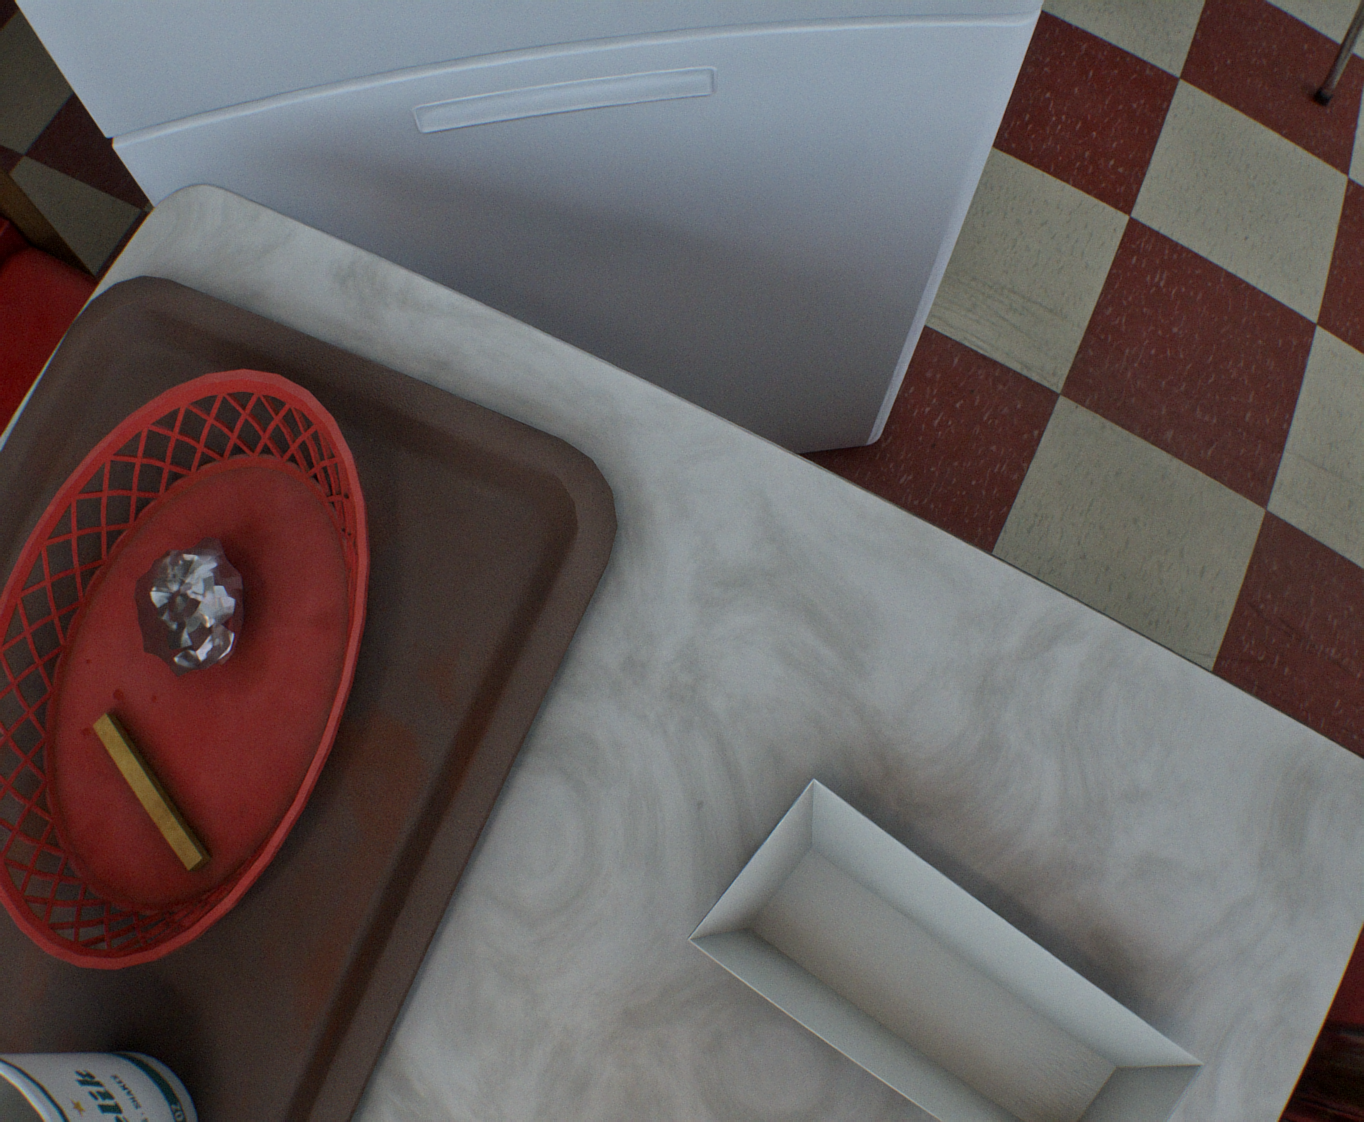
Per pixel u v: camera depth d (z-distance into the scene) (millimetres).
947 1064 419
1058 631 470
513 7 560
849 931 435
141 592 429
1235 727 457
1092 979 428
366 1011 407
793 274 894
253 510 479
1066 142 1434
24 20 1544
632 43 607
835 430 1233
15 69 1509
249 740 451
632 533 482
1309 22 1528
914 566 478
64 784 444
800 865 443
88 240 1402
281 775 447
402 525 480
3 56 1521
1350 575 1262
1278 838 443
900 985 429
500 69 610
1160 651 467
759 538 481
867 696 462
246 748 450
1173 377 1334
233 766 448
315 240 524
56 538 441
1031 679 464
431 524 480
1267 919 433
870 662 466
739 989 430
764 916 437
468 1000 428
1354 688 1222
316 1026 421
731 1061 421
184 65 545
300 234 525
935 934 432
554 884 441
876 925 436
